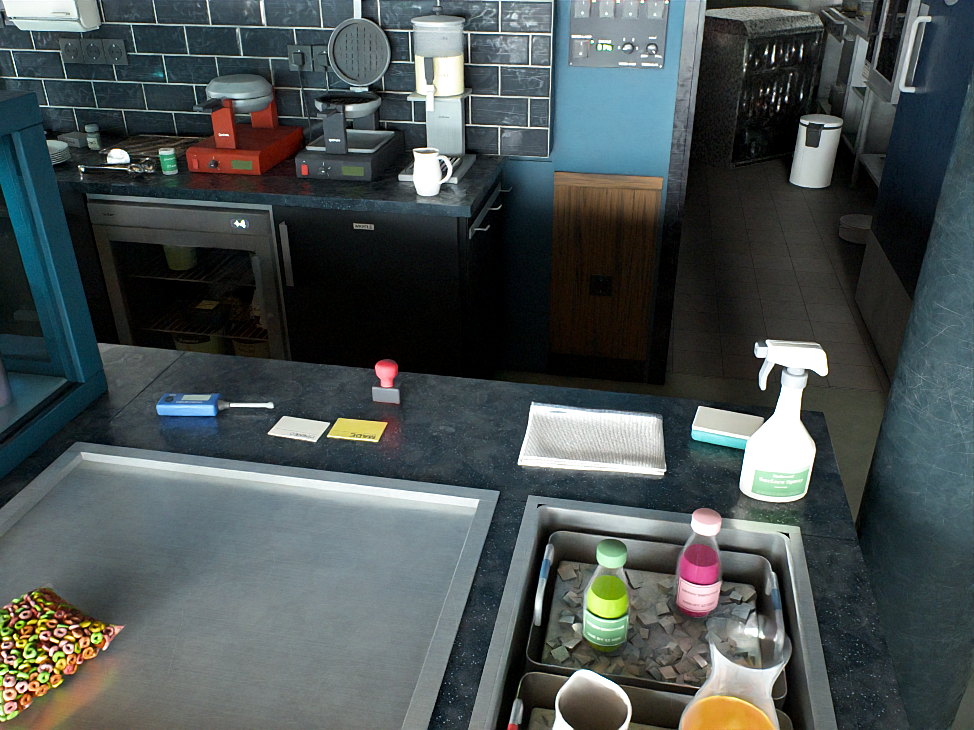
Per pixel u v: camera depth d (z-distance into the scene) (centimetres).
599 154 295.9
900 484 125.1
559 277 320.2
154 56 299.8
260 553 115.1
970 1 282.9
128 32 297.4
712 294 409.6
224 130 270.7
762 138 598.0
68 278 138.2
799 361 113.6
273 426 140.7
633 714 98.9
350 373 156.4
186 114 307.9
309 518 121.6
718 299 404.4
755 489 122.4
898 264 336.6
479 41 276.3
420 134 294.7
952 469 118.2
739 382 335.0
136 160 288.1
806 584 107.8
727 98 578.4
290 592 108.6
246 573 111.7
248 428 140.1
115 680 96.4
